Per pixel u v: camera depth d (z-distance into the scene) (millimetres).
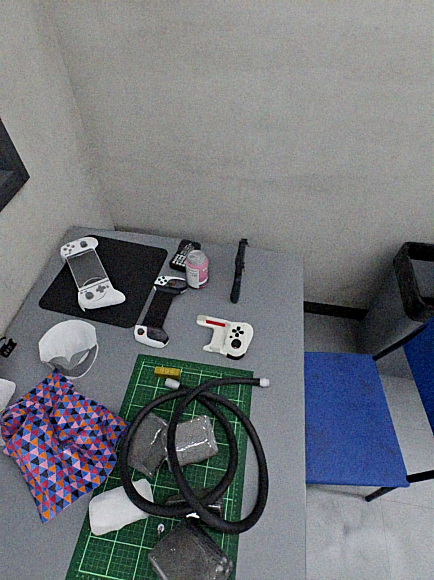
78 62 969
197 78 953
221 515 559
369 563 1161
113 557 583
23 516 619
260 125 1033
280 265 1016
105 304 885
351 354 1147
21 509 626
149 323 861
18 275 905
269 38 851
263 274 993
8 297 877
